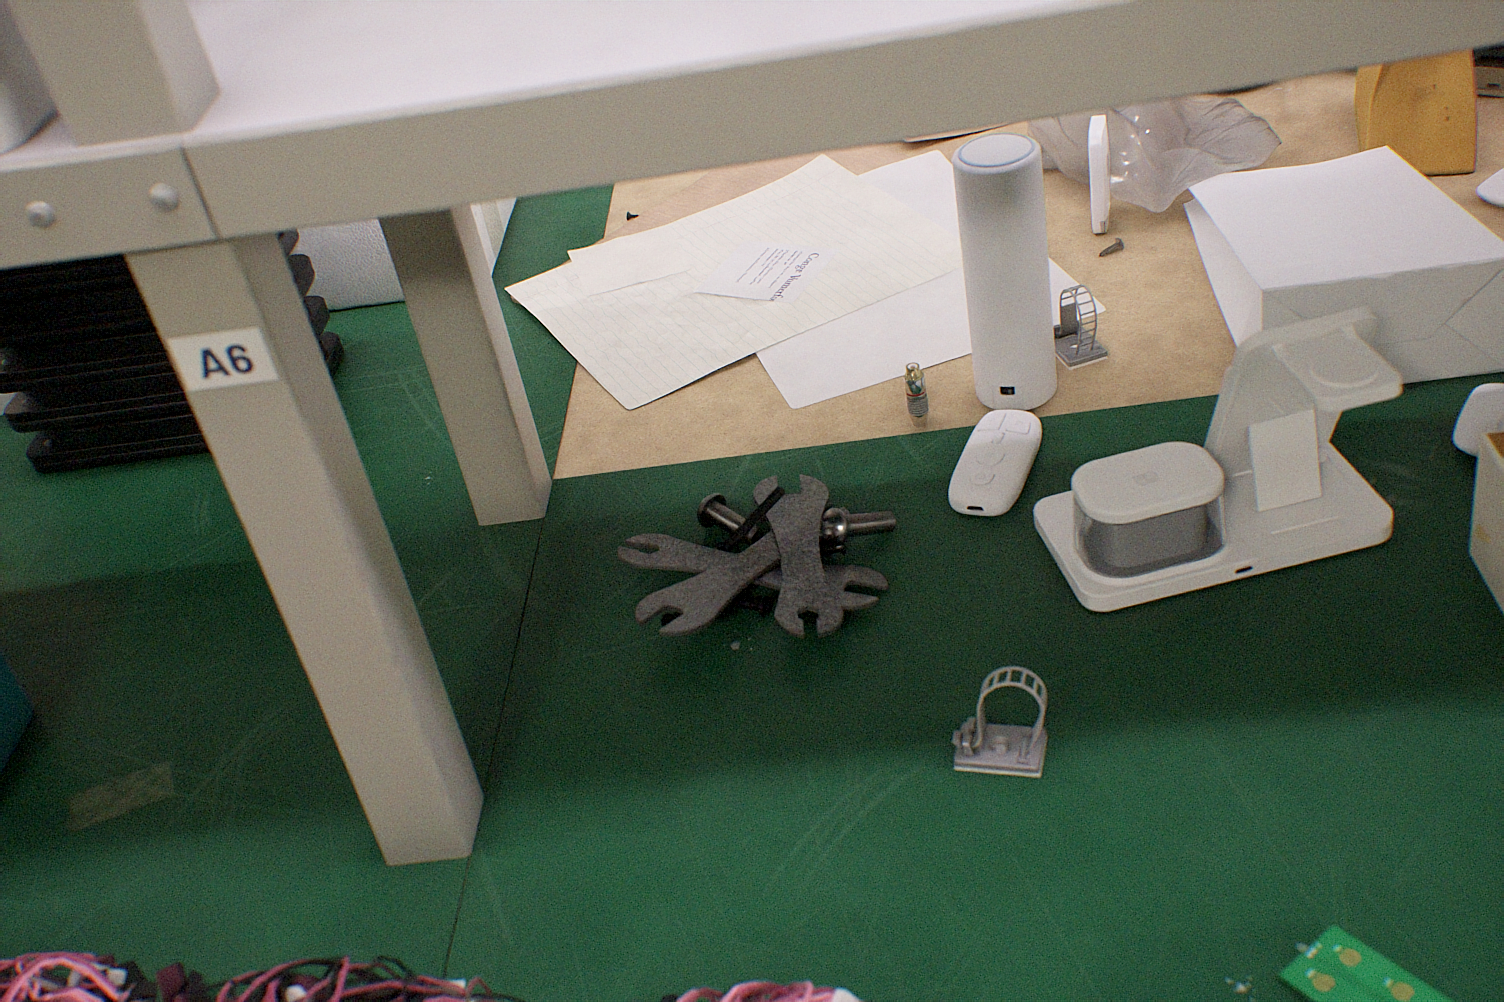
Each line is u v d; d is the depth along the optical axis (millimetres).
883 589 859
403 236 867
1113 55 523
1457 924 642
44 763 866
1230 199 1076
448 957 714
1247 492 860
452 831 748
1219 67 525
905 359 1048
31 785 854
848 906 696
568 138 544
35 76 583
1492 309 907
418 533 980
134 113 555
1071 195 1196
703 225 1248
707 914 705
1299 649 775
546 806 775
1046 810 720
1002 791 733
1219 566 814
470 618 903
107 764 856
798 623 823
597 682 841
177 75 556
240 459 634
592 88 534
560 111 539
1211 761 728
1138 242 1122
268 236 613
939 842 715
